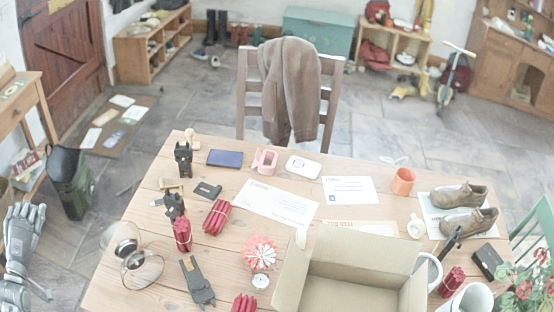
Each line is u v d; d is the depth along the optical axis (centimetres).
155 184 97.7
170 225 87.0
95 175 197.1
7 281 48.1
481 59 294.0
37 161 158.1
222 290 74.1
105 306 65.4
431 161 233.3
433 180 107.9
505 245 85.9
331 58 126.6
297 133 139.1
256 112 142.7
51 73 194.7
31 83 133.9
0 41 127.2
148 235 83.6
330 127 142.7
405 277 71.6
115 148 217.5
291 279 65.6
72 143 217.3
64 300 128.1
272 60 122.6
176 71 305.3
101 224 169.4
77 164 180.2
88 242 158.6
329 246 72.9
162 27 282.6
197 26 375.3
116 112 248.9
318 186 102.6
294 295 64.8
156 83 287.1
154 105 259.6
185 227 75.1
